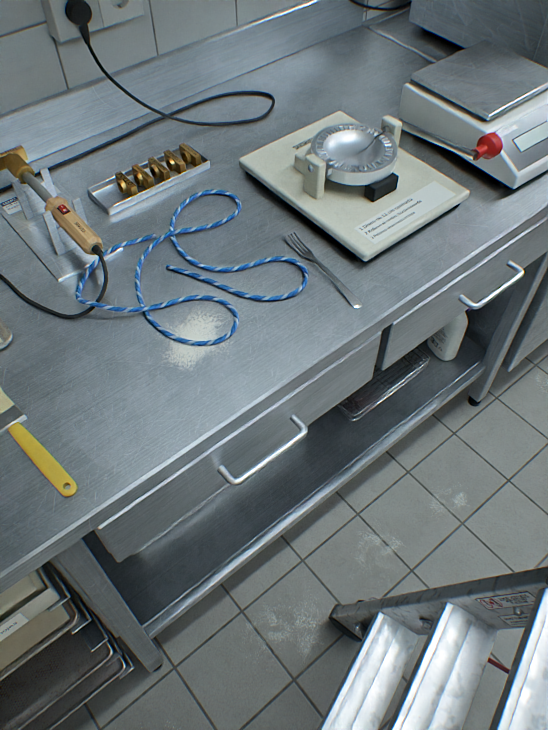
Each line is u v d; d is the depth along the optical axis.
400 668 1.184
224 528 1.448
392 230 1.018
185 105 1.303
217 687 1.425
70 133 1.196
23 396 0.855
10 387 0.864
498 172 1.118
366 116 1.278
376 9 1.496
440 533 1.649
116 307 0.917
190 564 1.397
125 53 1.188
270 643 1.483
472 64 1.197
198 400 0.851
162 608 1.339
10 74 1.075
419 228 1.067
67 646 1.160
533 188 1.134
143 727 1.377
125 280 0.991
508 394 1.920
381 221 1.032
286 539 1.639
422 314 1.047
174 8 1.195
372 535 1.645
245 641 1.485
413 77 1.177
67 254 1.019
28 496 0.764
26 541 0.730
